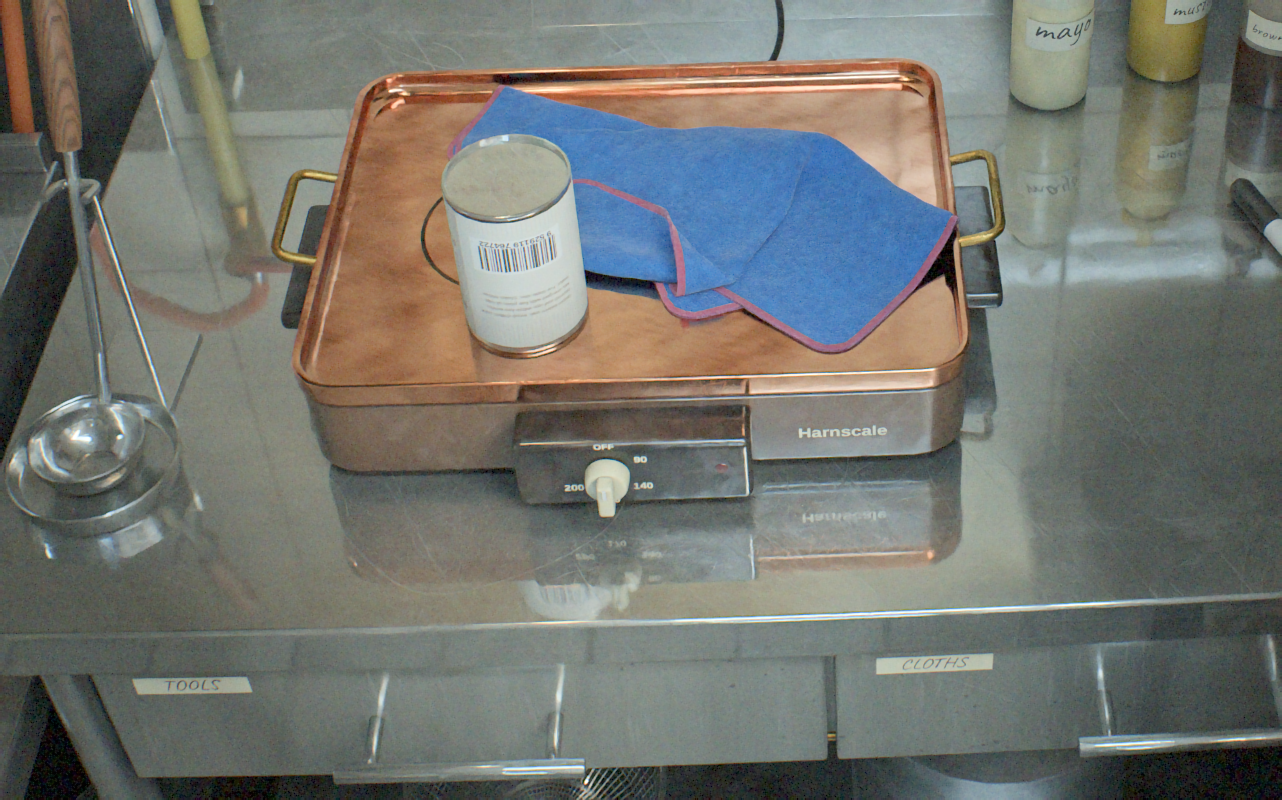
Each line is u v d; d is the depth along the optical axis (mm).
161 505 1168
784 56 1532
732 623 1111
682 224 1241
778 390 1144
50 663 1105
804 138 1280
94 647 1097
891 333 1183
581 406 1146
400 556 1142
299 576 1129
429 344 1171
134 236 1360
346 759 1198
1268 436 1222
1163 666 1181
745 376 1135
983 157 1286
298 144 1442
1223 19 1575
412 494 1179
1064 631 1132
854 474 1196
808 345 1173
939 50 1539
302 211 1383
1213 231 1374
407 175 1295
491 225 1103
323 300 1198
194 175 1413
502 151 1149
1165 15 1465
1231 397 1249
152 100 1482
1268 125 1468
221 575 1128
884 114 1350
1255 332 1295
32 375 1419
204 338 1282
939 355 1168
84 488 1140
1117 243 1364
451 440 1159
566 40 1546
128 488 1172
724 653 1128
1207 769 1735
